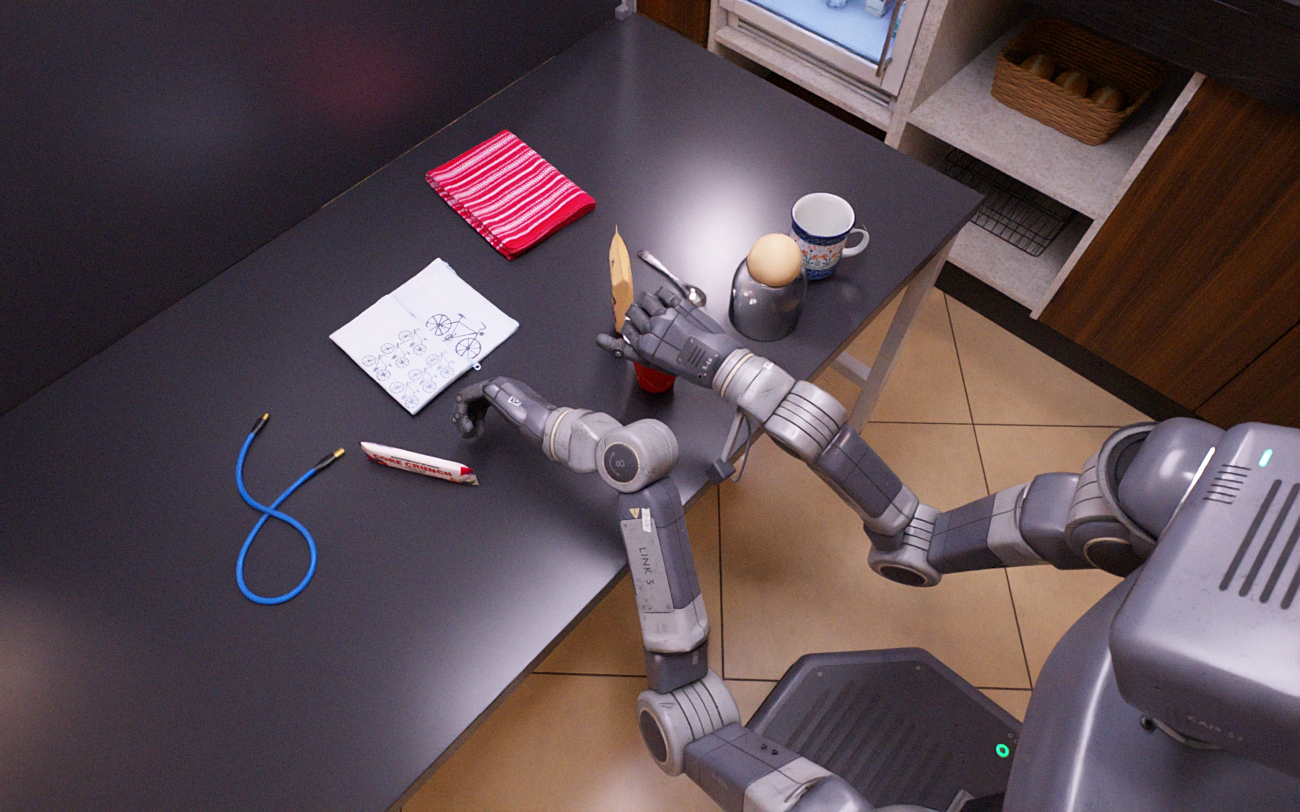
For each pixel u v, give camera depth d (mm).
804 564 1648
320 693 831
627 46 1401
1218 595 379
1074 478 779
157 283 1079
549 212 1172
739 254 1138
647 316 855
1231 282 1442
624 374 1033
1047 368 1889
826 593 1615
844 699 1270
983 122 1686
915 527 963
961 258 1896
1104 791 487
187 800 780
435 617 870
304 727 813
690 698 813
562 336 1068
